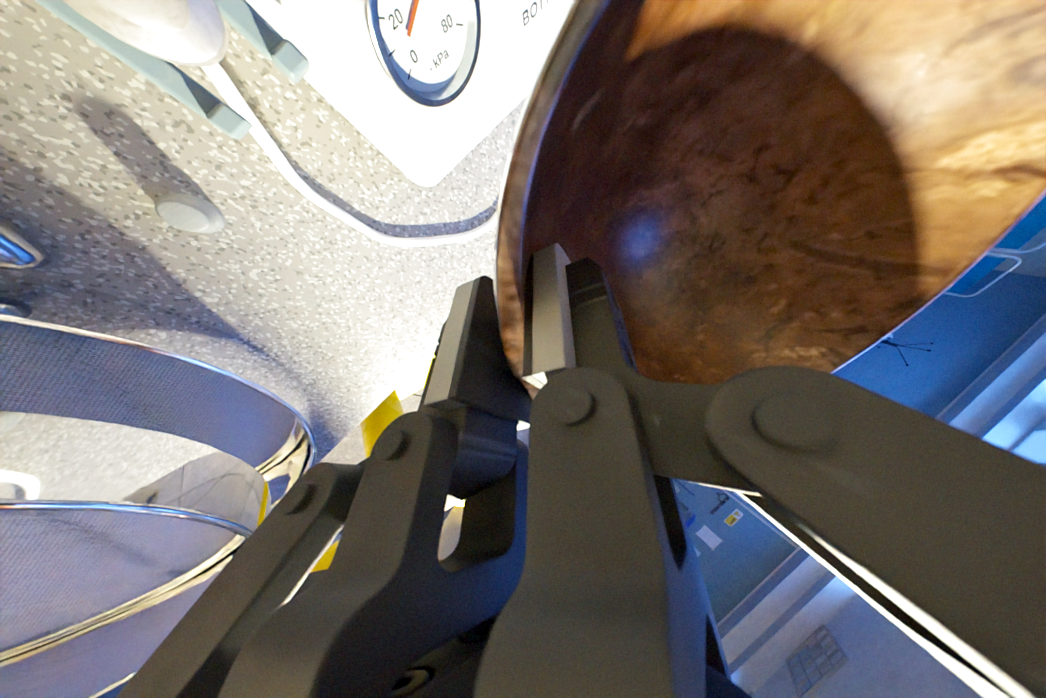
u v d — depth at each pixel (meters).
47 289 0.154
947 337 3.771
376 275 0.251
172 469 0.142
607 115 0.051
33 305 0.141
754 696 2.659
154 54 0.080
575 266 0.051
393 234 0.240
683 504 4.230
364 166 0.205
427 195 0.237
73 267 0.161
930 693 1.607
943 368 3.646
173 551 0.192
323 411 0.300
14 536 0.140
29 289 0.148
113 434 0.133
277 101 0.167
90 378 0.190
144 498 0.125
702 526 4.044
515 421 0.053
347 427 0.328
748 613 3.149
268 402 0.263
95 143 0.144
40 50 0.124
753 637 3.047
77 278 0.164
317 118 0.180
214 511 0.146
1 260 0.135
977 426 3.012
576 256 0.084
